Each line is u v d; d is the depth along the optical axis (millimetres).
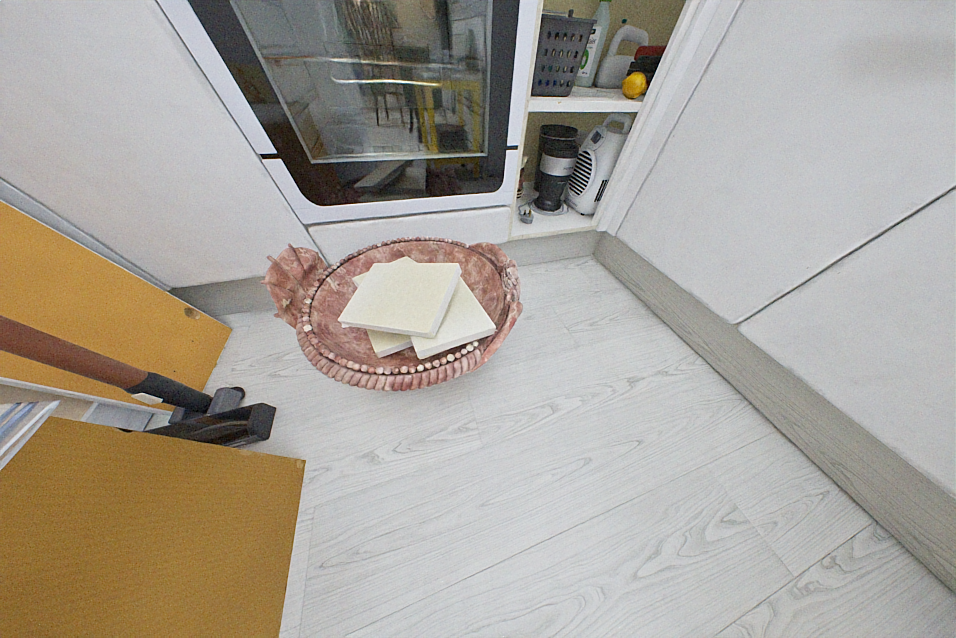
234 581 287
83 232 438
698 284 601
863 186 355
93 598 186
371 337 437
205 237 497
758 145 447
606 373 628
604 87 820
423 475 461
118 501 211
